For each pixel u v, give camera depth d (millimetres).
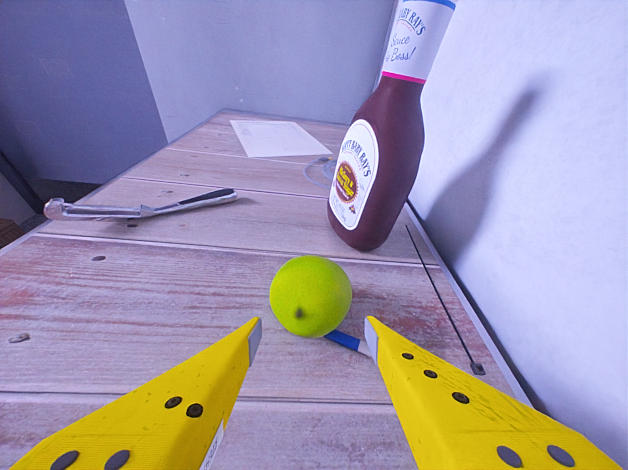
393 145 195
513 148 226
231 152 479
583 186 167
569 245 173
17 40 826
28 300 185
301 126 709
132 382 151
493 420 60
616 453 139
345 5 629
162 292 205
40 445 54
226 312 198
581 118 172
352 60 709
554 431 57
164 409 64
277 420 145
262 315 199
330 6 630
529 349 195
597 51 166
